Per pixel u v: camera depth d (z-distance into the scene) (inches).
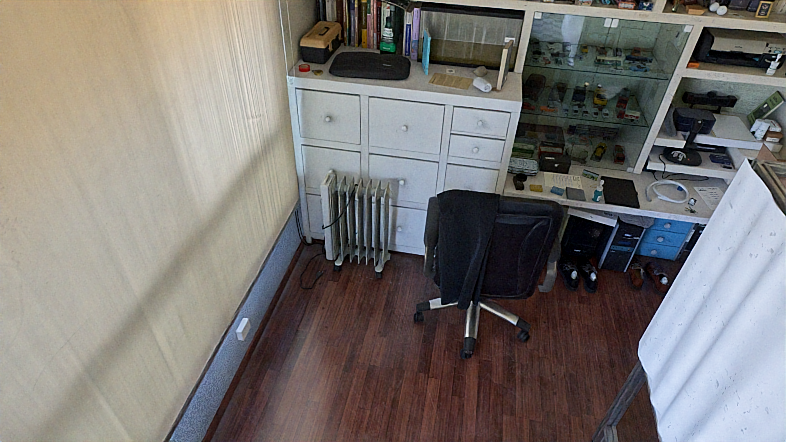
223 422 92.33
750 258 49.00
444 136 103.23
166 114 61.04
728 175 109.50
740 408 46.76
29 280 44.70
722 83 116.57
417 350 105.97
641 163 113.77
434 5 102.12
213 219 76.94
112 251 55.00
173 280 68.14
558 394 98.86
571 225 125.35
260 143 90.30
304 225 127.43
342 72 100.93
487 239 80.82
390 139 106.09
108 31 49.63
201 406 84.89
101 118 50.40
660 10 93.29
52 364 48.83
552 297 118.82
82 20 46.25
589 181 112.58
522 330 108.19
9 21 39.14
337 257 127.27
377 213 111.31
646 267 126.83
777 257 44.80
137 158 56.92
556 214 78.78
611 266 125.32
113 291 56.07
